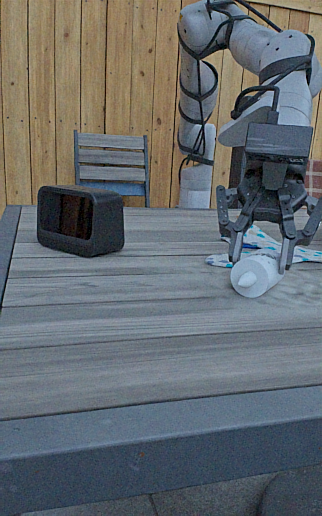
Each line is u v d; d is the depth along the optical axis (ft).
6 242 2.219
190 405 0.920
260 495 3.886
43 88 7.940
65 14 7.715
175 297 1.563
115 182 8.296
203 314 1.420
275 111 1.555
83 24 7.836
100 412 0.880
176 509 3.687
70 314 1.361
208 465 0.868
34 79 7.862
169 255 2.164
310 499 3.577
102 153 8.146
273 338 1.270
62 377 1.000
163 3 8.100
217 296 1.607
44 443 0.783
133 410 0.893
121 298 1.519
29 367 1.036
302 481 3.804
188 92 3.334
